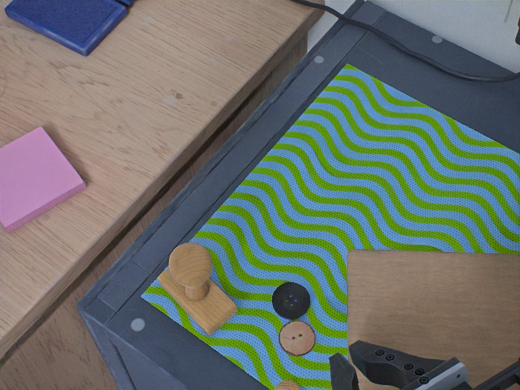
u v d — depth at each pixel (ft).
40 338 2.533
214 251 2.276
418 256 2.234
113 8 2.816
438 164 2.393
